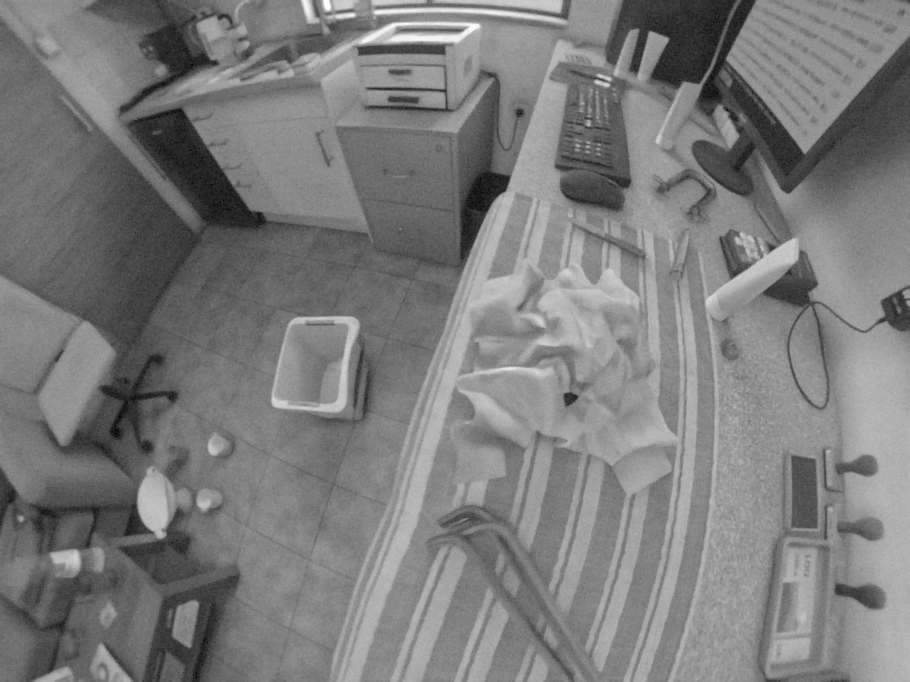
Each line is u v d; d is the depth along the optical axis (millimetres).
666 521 265
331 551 1012
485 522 246
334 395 1234
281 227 1650
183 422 1189
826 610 189
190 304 1454
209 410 1217
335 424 1207
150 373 1286
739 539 251
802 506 248
